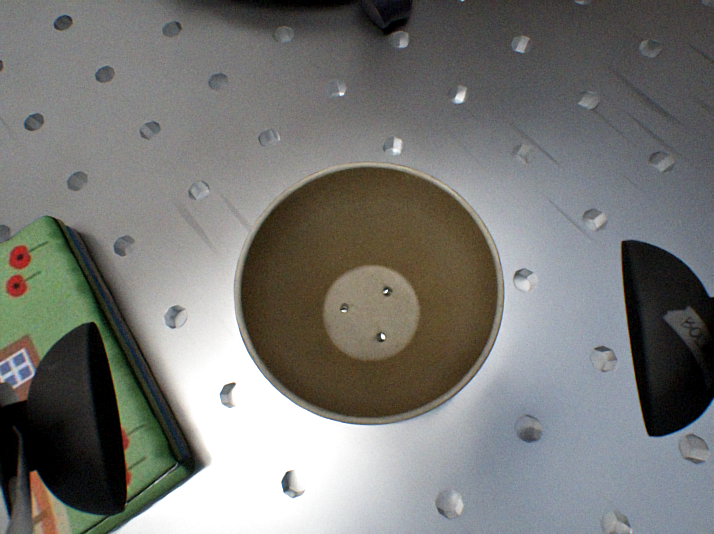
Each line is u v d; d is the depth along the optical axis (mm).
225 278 239
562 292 226
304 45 275
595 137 248
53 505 191
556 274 229
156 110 269
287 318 199
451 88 263
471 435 211
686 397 76
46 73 281
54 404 78
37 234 225
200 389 224
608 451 206
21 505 53
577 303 224
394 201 193
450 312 199
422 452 210
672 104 250
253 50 277
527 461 207
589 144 247
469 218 168
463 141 252
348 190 188
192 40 281
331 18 280
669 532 196
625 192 238
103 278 243
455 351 180
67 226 243
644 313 76
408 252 216
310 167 253
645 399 100
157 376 227
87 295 218
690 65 256
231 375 225
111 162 261
